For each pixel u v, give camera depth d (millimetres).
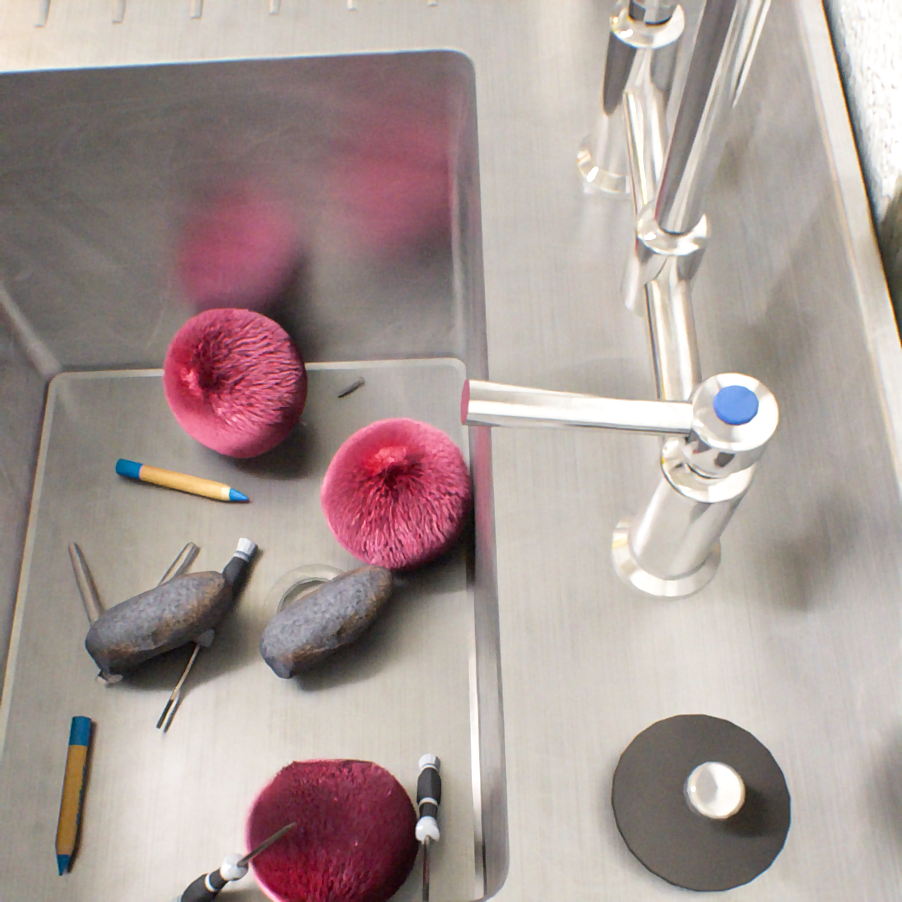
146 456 807
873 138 397
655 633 415
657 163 425
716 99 324
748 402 312
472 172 581
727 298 476
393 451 677
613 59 439
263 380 718
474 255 582
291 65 557
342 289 743
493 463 449
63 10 574
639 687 407
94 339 798
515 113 527
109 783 708
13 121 591
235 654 740
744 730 383
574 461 447
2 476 748
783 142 428
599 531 434
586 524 435
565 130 521
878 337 347
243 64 555
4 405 755
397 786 628
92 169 627
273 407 723
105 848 691
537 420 310
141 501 792
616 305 478
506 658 414
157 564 770
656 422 316
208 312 767
